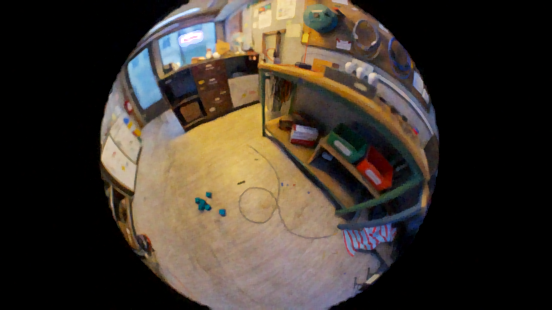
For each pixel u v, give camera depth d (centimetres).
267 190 87.6
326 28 37.2
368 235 40.9
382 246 28.5
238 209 76.2
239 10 70.8
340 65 54.9
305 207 78.6
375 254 33.8
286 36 70.3
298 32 58.8
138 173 79.2
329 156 83.0
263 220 71.7
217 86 119.9
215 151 113.6
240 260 49.5
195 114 134.1
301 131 84.9
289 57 87.1
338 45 43.5
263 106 95.8
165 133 134.6
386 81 31.7
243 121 151.4
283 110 145.8
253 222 70.0
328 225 67.0
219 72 109.9
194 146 117.3
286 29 63.8
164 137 127.9
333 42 44.6
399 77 19.9
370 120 29.2
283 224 69.9
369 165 38.6
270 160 108.7
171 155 105.9
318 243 58.1
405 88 20.6
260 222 70.2
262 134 128.7
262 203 80.7
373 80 36.0
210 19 92.7
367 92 30.2
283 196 85.1
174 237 49.3
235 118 156.5
